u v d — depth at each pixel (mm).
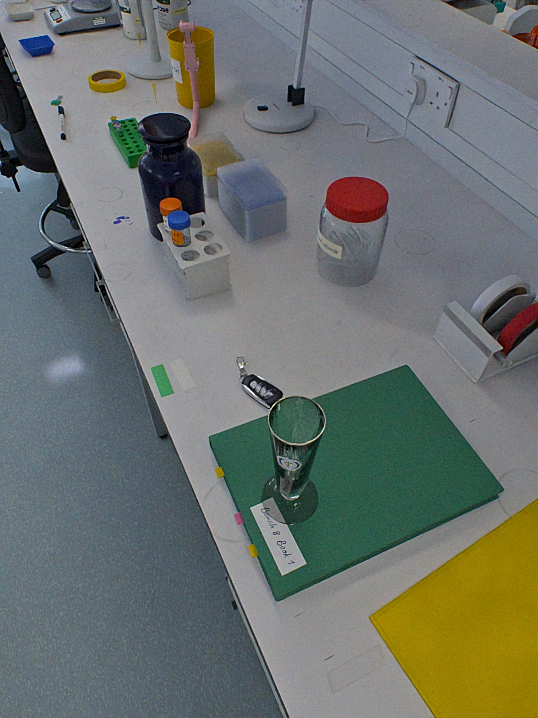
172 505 1589
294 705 512
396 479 643
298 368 780
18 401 1823
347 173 1121
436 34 1030
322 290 888
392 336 824
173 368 776
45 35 1523
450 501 626
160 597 1422
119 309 853
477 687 521
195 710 1261
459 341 767
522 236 990
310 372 776
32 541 1514
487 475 648
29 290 2177
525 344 755
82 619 1384
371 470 651
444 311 775
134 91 1354
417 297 881
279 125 1212
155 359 787
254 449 667
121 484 1630
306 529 602
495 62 948
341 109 1307
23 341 1999
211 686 1292
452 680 524
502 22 1709
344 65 1338
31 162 1704
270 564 576
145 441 1729
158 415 1631
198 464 677
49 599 1415
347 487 636
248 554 605
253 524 605
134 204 1038
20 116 1591
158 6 1588
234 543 613
